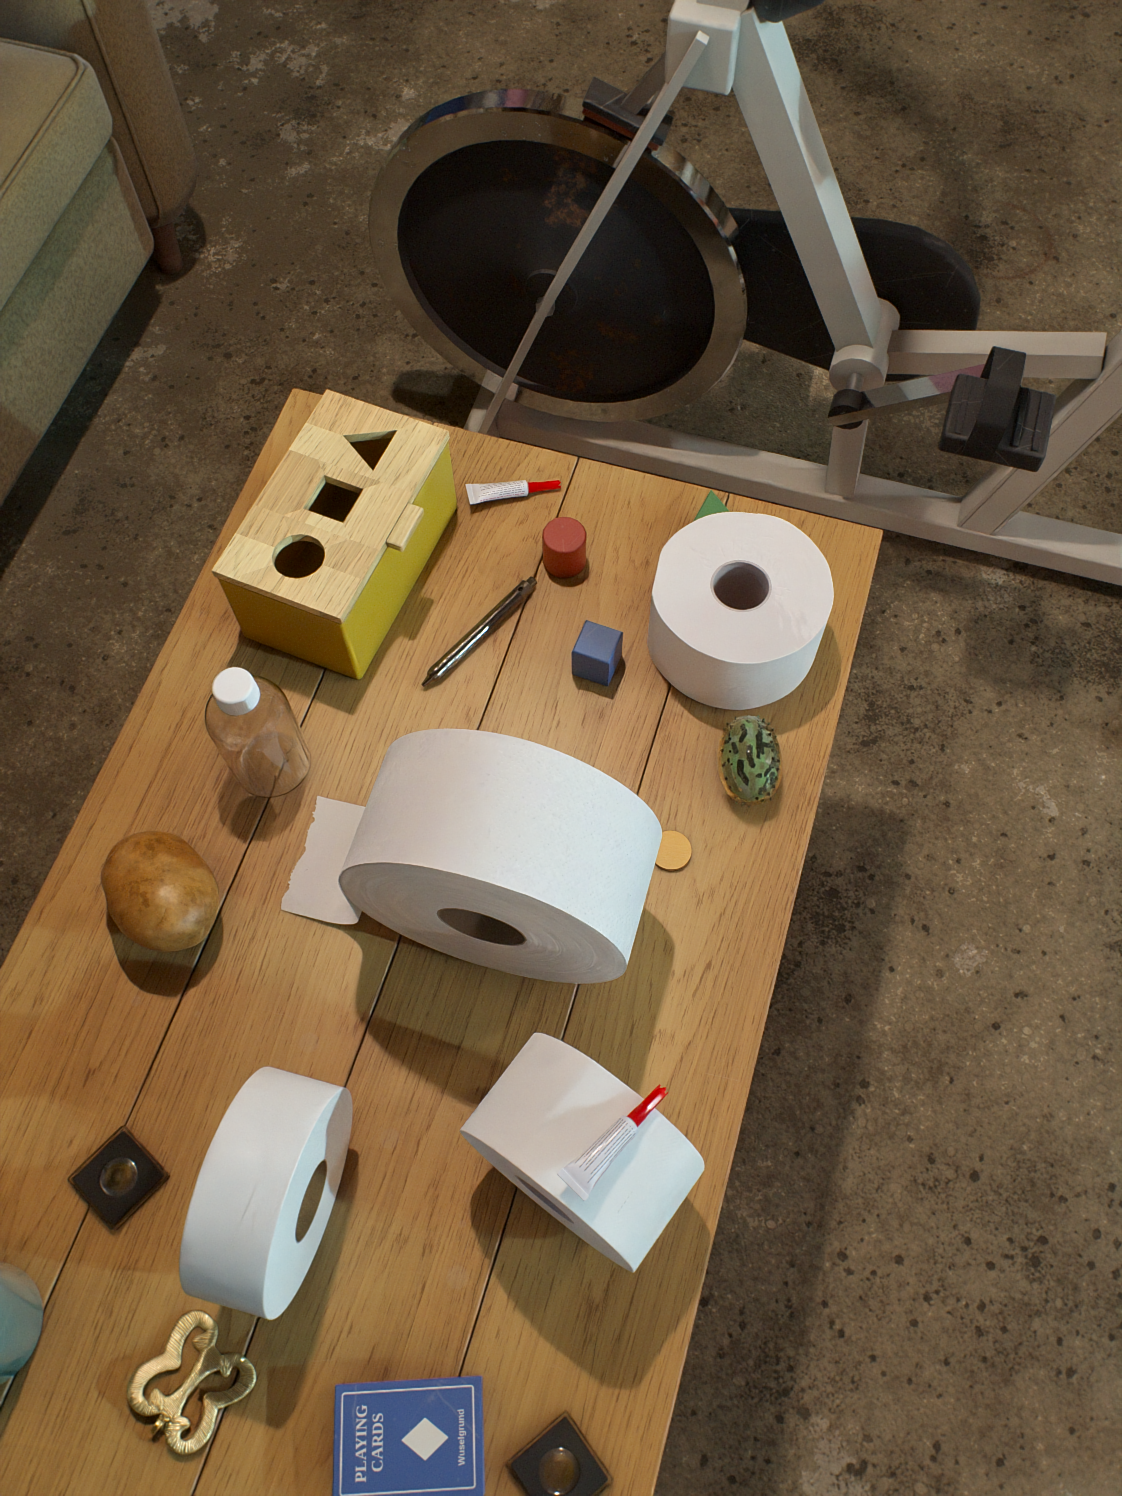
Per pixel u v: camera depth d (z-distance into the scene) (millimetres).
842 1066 1369
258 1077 803
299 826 995
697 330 1446
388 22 2091
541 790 793
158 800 1005
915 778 1511
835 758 1523
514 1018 930
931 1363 1247
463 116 1272
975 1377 1241
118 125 1567
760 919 960
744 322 1403
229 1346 839
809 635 976
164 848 929
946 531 1594
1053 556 1576
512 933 879
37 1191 882
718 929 957
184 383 1774
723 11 1088
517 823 781
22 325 1483
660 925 959
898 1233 1297
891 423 1735
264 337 1808
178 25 2091
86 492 1696
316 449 1026
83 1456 813
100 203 1567
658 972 943
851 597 1080
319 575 975
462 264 1464
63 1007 936
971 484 1691
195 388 1770
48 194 1421
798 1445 1218
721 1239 1296
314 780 1012
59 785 1516
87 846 989
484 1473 806
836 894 1451
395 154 1340
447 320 1554
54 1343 841
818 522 1113
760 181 1931
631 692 1043
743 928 957
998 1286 1276
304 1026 928
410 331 1811
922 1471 1208
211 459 1718
